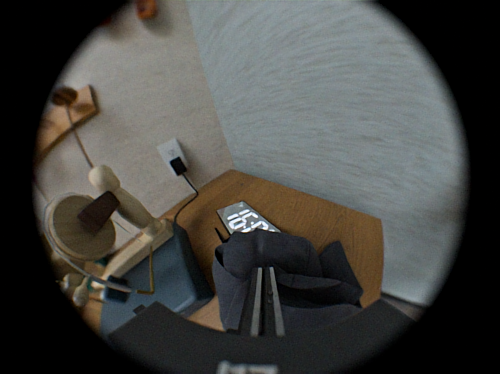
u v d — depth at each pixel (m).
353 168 0.135
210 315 0.058
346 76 0.062
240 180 0.364
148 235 0.101
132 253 0.074
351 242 0.099
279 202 0.230
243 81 0.186
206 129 0.344
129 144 0.159
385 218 0.100
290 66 0.105
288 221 0.180
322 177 0.203
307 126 0.165
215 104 0.319
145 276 0.063
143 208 0.102
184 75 0.194
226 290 0.080
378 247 0.065
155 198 0.262
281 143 0.238
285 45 0.077
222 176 0.434
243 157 0.404
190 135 0.306
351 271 0.065
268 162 0.316
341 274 0.069
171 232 0.133
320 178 0.208
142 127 0.175
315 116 0.142
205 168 0.394
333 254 0.094
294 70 0.107
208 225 0.215
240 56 0.135
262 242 0.103
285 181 0.308
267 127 0.238
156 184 0.258
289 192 0.250
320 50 0.056
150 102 0.163
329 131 0.139
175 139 0.245
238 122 0.300
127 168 0.171
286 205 0.216
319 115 0.135
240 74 0.175
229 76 0.196
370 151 0.096
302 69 0.097
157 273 0.072
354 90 0.067
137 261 0.077
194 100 0.264
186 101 0.246
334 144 0.145
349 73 0.056
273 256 0.082
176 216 0.260
